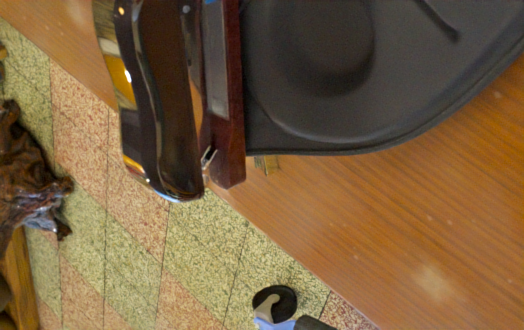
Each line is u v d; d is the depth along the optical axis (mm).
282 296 2212
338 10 299
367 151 309
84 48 469
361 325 2067
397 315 381
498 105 280
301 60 315
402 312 377
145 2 277
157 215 2584
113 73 299
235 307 2513
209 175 335
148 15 279
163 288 2830
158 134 302
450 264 337
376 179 344
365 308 396
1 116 2938
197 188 325
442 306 354
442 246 335
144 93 293
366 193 353
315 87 311
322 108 309
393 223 350
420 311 367
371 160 340
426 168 320
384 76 287
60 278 3563
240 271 2378
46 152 2977
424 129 291
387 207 348
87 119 2603
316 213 387
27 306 3952
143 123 300
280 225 414
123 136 314
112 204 2788
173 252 2633
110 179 2701
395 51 279
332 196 371
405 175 330
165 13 284
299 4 309
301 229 402
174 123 304
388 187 341
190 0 299
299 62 315
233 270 2405
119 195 2713
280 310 2143
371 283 383
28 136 2961
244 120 336
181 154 312
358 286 392
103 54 296
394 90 286
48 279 3689
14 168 2908
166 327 2982
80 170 2839
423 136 312
